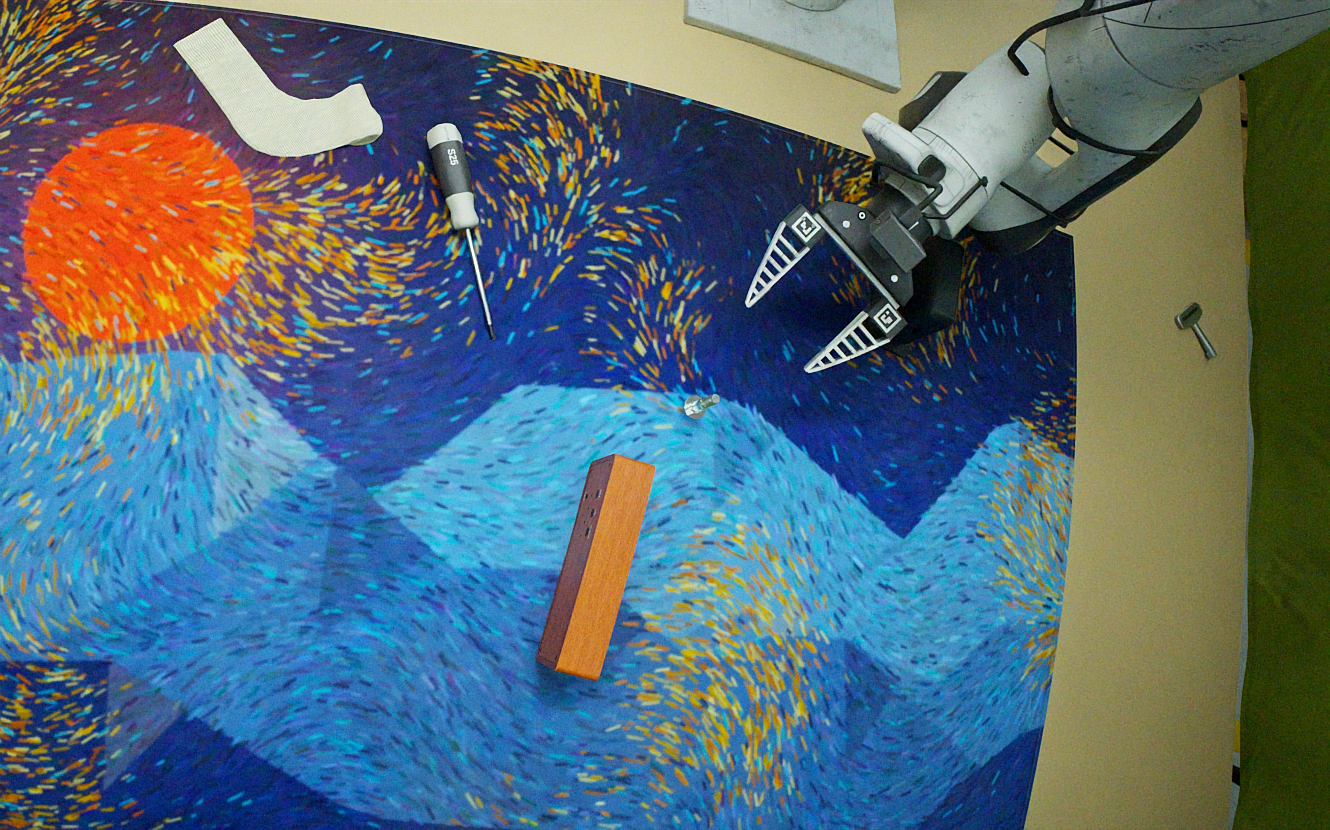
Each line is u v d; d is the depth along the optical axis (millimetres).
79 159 753
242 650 700
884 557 714
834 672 701
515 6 779
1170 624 707
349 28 772
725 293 743
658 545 714
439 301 739
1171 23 337
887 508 720
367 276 741
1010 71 497
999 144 512
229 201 748
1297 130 734
